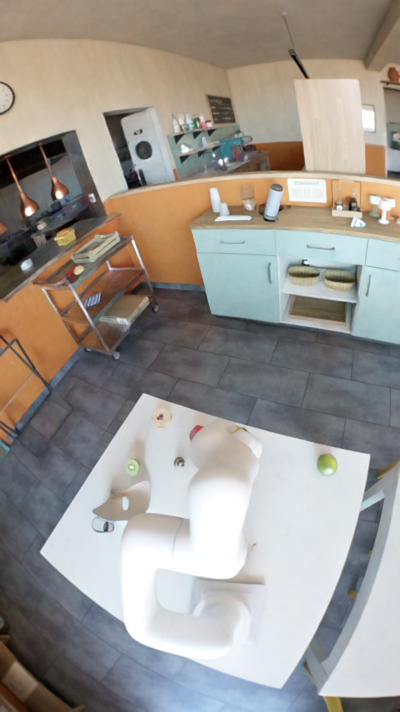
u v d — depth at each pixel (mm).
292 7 1012
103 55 1561
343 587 763
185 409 886
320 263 1910
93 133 1929
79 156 1955
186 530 282
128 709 366
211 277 2000
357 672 179
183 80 2739
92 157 2027
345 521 506
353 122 1107
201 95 3224
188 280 2732
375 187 1293
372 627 268
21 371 1906
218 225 1640
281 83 3510
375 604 314
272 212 1451
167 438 820
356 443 1294
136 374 2109
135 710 364
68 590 969
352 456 625
